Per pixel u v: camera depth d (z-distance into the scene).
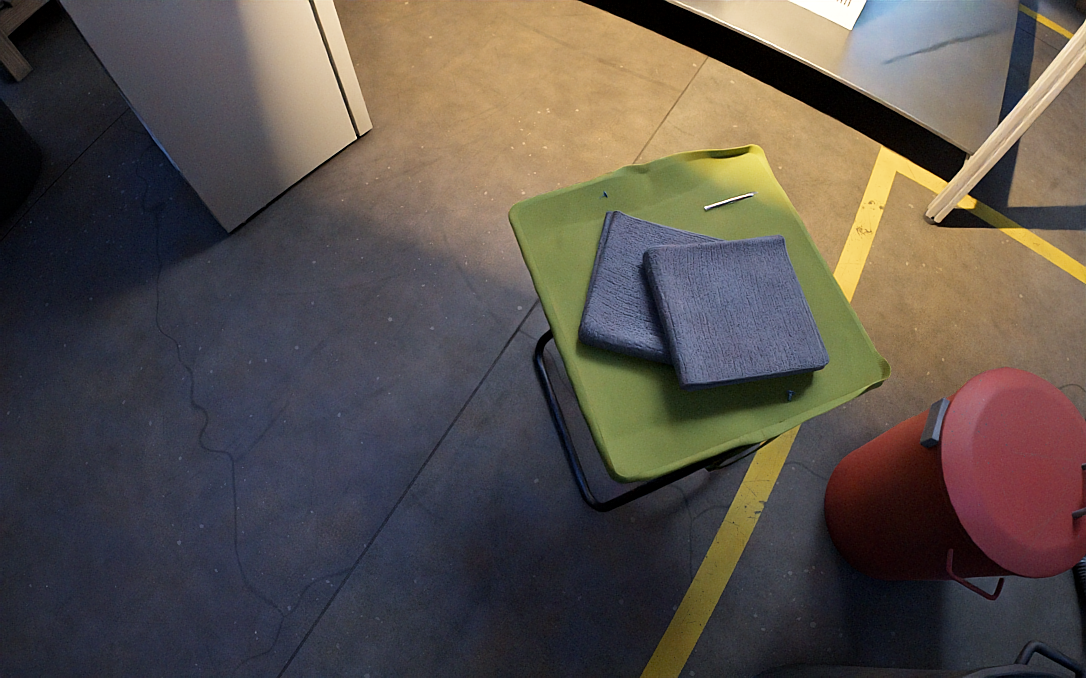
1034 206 1.413
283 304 1.282
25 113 1.578
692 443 0.697
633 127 1.490
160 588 1.027
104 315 1.273
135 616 1.002
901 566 0.888
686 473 0.937
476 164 1.439
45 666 0.946
